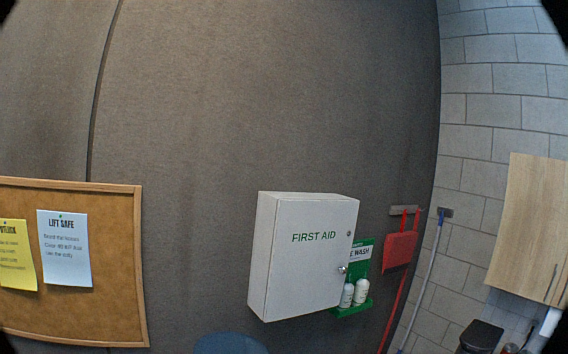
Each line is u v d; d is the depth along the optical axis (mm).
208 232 973
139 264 836
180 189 905
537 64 956
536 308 883
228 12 886
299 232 974
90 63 689
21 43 527
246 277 1073
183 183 907
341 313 1239
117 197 787
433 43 1530
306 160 1134
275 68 1011
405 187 1497
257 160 1029
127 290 827
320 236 1025
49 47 596
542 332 655
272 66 1004
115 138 775
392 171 1416
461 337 852
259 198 1037
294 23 1020
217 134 942
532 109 1035
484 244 1297
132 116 792
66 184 687
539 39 899
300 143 1109
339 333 1421
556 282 662
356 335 1510
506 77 1169
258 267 1018
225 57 912
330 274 1083
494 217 1260
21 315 593
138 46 760
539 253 782
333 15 1107
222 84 924
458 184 1497
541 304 860
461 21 1389
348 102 1204
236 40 920
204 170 937
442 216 1528
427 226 1674
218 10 867
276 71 1015
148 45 776
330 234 1048
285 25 1003
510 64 1129
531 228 842
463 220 1446
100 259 772
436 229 1611
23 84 569
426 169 1594
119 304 814
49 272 668
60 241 692
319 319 1315
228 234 1012
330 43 1117
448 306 1437
